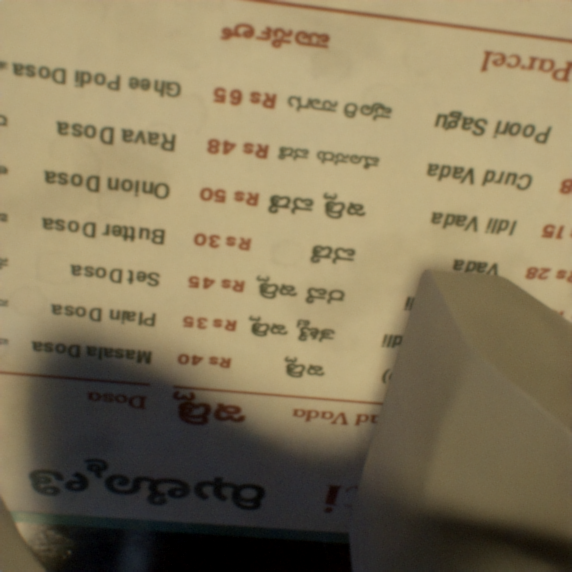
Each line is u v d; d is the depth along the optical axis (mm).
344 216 224
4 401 255
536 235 229
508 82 205
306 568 304
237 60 200
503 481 143
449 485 154
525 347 147
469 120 210
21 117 206
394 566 172
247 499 282
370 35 197
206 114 207
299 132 210
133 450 268
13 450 266
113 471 272
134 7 192
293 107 206
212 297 237
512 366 142
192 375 252
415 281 236
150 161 213
